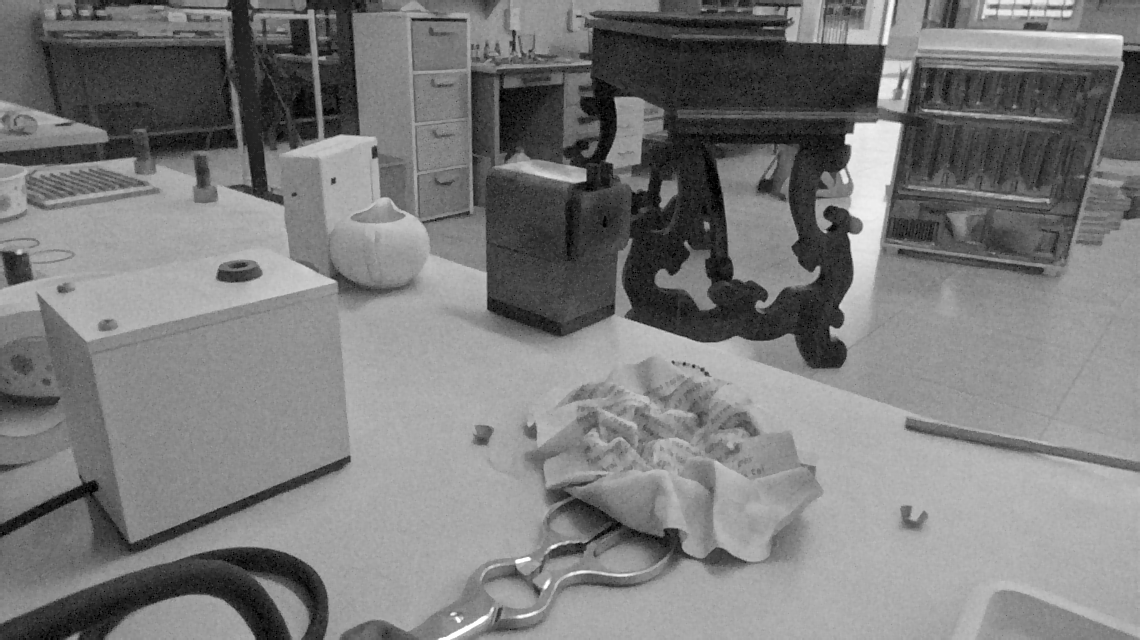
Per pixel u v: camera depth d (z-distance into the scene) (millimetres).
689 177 2150
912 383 2320
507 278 667
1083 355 2549
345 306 698
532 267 643
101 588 121
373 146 826
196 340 371
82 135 1606
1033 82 3131
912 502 438
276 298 395
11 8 4848
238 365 390
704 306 2882
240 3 2123
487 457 470
